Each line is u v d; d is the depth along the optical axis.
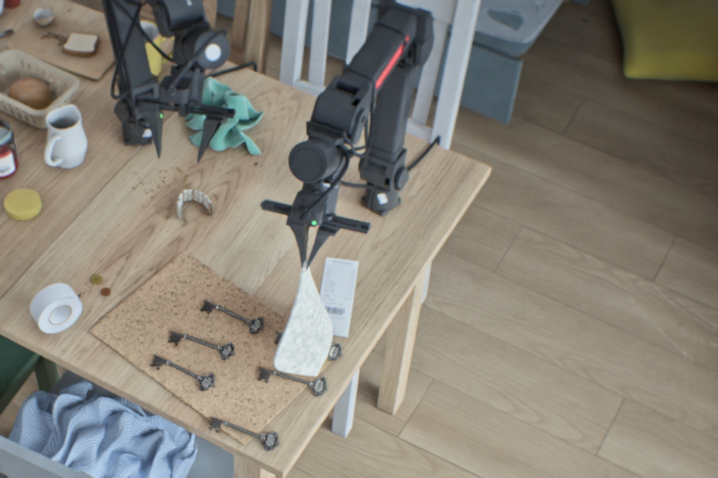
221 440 2.051
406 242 2.300
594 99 3.641
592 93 3.656
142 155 2.440
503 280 3.230
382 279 2.248
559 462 2.903
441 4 2.508
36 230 2.327
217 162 2.426
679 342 3.107
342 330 2.180
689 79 3.636
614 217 3.359
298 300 2.010
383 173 2.235
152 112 2.070
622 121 3.585
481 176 2.400
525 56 3.755
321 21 2.700
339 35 3.588
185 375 2.124
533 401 3.006
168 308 2.210
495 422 2.971
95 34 2.647
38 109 2.482
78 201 2.369
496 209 3.378
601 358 3.079
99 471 2.243
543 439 2.941
